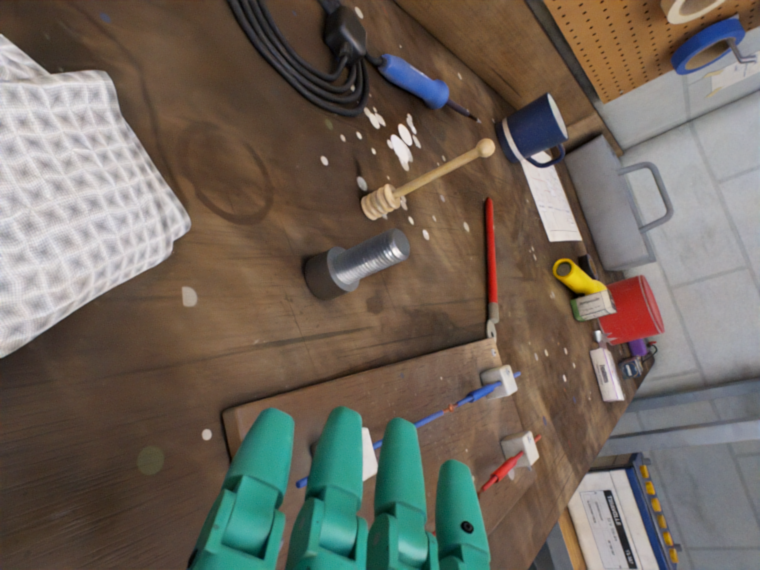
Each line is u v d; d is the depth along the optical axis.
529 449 0.403
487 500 0.365
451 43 0.704
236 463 0.107
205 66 0.287
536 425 0.523
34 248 0.146
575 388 0.685
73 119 0.168
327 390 0.265
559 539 1.184
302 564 0.097
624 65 0.906
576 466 0.584
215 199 0.260
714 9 0.802
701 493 1.385
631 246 1.167
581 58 0.838
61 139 0.163
